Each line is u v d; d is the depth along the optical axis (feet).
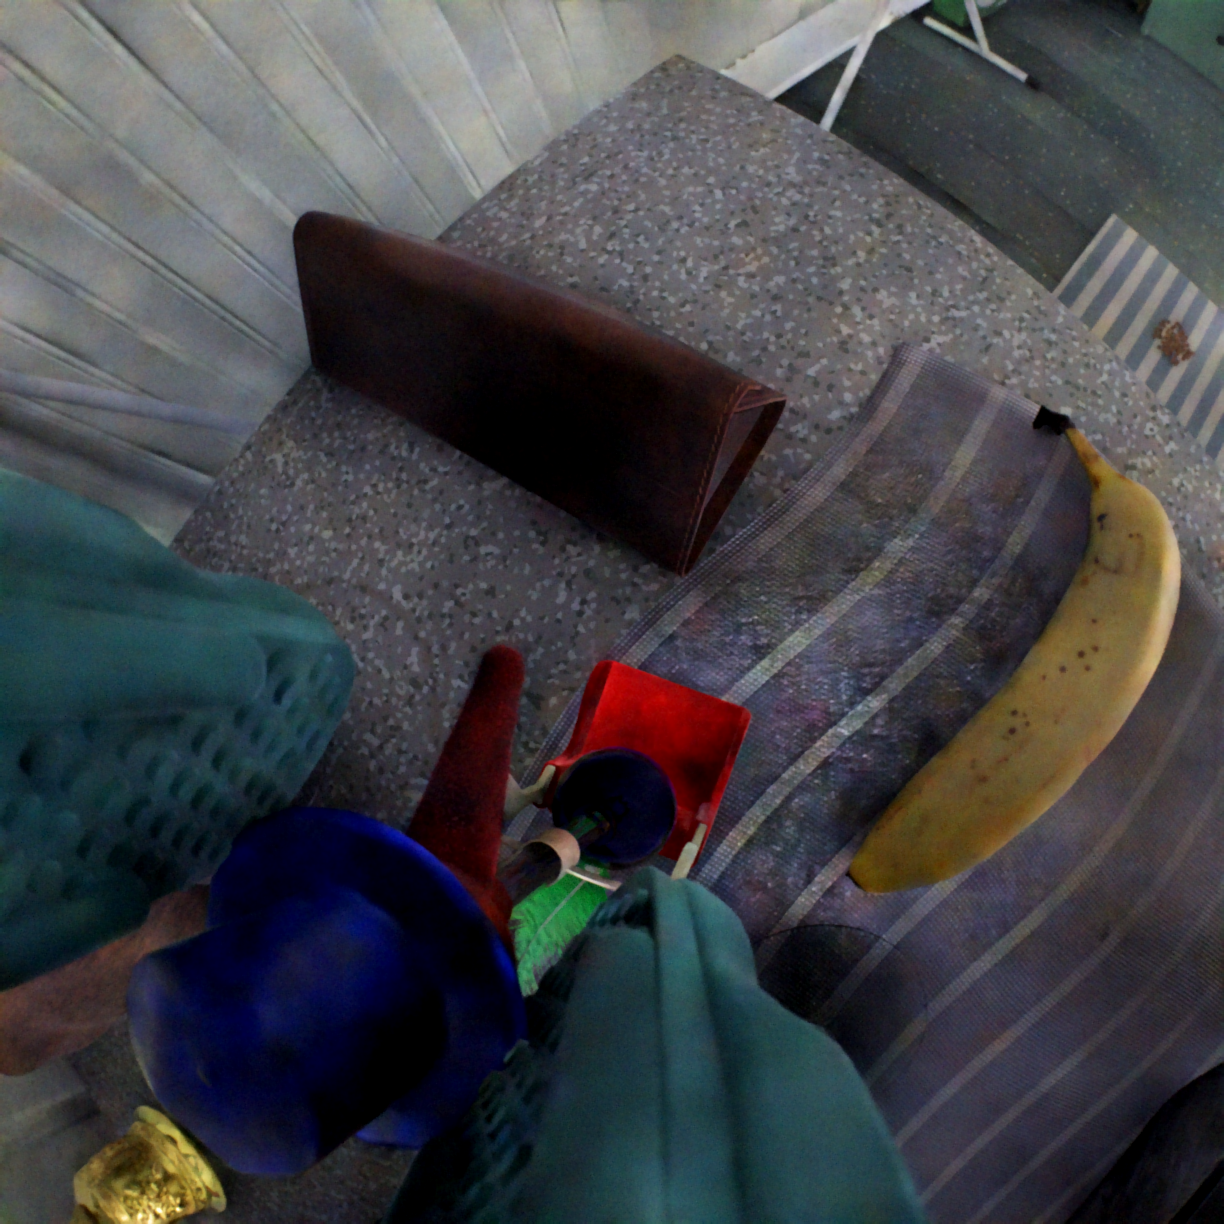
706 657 0.693
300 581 0.794
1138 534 0.526
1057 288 3.528
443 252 0.595
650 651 0.704
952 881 0.620
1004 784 0.514
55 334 1.958
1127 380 0.647
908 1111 0.586
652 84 0.809
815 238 0.735
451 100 2.607
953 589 0.658
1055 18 3.777
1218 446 3.214
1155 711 0.597
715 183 0.767
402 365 0.690
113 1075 0.776
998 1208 0.536
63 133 1.398
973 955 0.604
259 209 2.359
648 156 0.790
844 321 0.716
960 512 0.665
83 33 1.169
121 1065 0.774
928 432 0.680
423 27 2.155
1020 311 0.681
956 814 0.524
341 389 0.821
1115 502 0.554
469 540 0.759
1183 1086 0.512
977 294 0.692
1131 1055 0.540
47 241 1.652
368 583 0.776
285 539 0.807
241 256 2.476
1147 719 0.598
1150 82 3.557
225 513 0.833
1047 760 0.507
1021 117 3.727
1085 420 0.653
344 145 2.417
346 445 0.807
